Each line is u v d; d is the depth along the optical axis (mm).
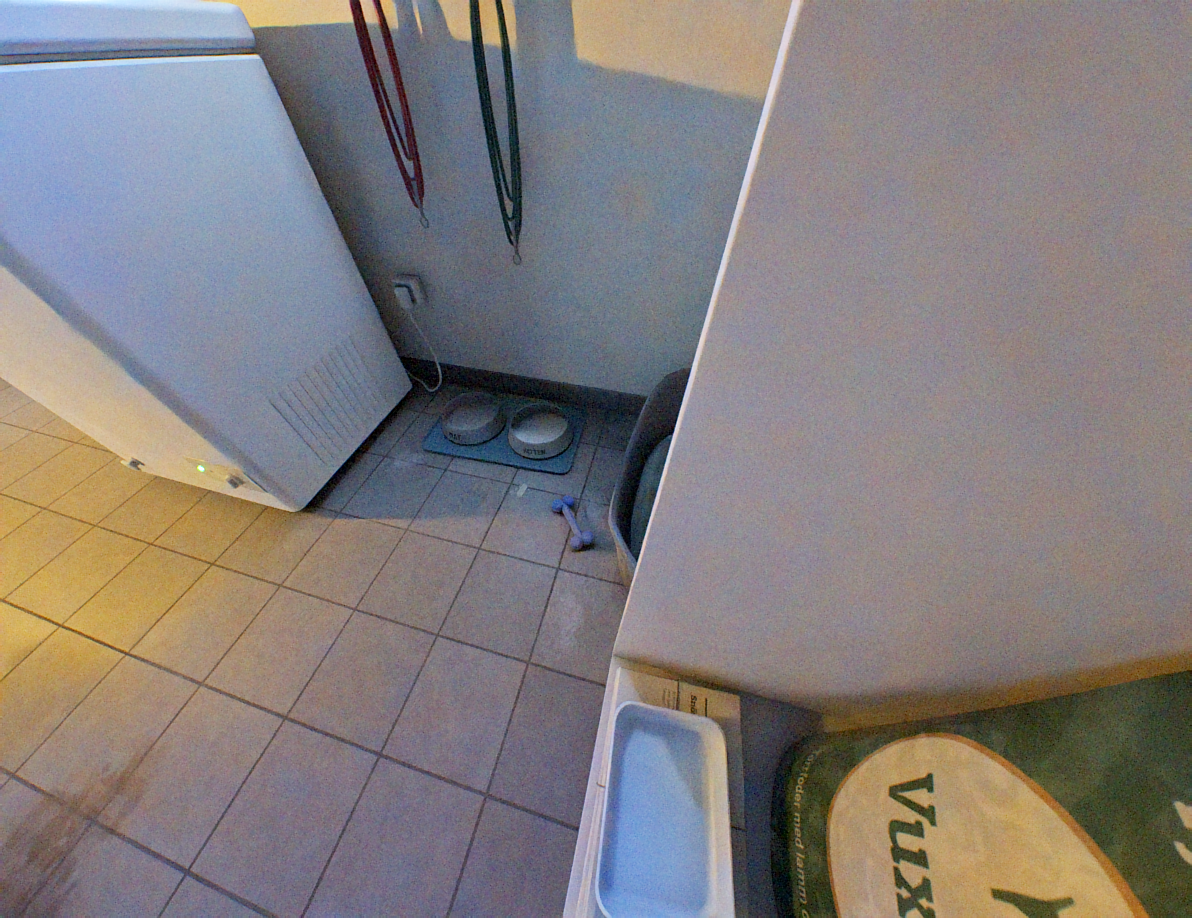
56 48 414
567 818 546
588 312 928
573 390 1133
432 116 696
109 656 688
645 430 938
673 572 303
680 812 439
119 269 501
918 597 238
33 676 663
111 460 1022
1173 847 187
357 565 816
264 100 628
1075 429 129
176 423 638
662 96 596
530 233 816
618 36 557
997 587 209
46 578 790
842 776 383
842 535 209
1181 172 79
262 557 827
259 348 705
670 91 589
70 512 906
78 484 965
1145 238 88
